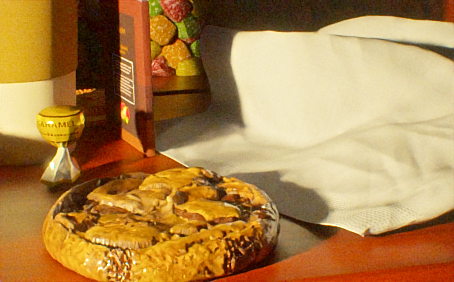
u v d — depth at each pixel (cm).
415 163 42.6
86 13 64.4
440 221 39.1
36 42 45.3
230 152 48.4
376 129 46.1
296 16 67.8
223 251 33.9
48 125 42.8
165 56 66.7
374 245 36.8
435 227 38.5
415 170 41.9
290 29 67.5
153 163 47.4
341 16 68.5
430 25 53.4
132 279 33.1
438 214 37.9
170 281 33.1
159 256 33.2
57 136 43.0
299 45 49.0
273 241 35.8
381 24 54.6
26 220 40.1
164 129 53.0
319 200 41.4
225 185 40.5
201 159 47.1
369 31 54.8
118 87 50.9
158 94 62.4
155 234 34.6
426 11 70.1
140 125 48.6
